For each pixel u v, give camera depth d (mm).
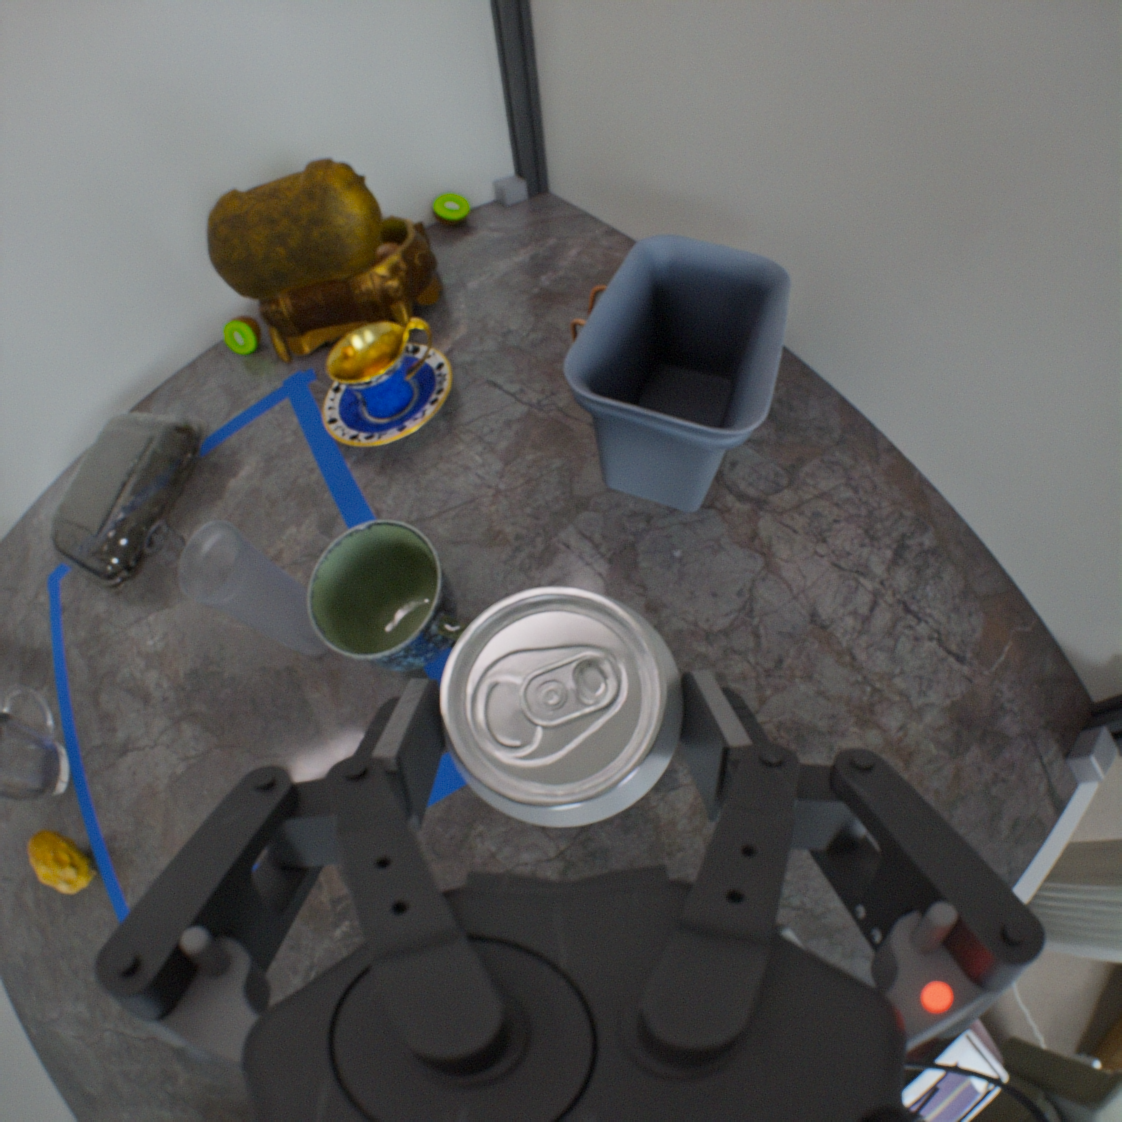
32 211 248
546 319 530
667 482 381
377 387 423
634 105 420
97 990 224
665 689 115
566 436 457
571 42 402
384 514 434
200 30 228
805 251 391
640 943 54
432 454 458
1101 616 275
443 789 334
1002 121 155
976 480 362
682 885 63
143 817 319
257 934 60
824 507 411
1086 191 135
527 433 461
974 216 227
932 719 326
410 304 503
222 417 513
